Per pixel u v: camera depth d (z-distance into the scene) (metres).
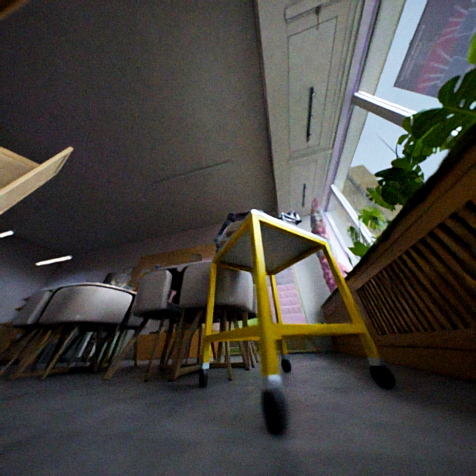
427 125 0.851
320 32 1.706
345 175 3.210
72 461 0.261
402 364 0.929
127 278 2.349
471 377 0.572
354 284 1.333
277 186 3.363
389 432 0.295
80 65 2.114
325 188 3.439
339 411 0.392
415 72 1.335
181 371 0.985
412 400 0.436
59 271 5.685
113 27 1.877
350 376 0.751
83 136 2.810
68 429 0.372
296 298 2.885
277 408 0.318
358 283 1.262
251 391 0.595
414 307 0.765
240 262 1.139
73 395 0.668
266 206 4.444
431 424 0.315
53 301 1.436
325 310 2.549
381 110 1.719
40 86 2.264
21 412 0.499
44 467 0.251
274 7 1.566
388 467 0.216
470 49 0.553
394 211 3.567
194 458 0.253
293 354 2.231
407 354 0.872
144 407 0.488
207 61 2.134
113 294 1.590
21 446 0.312
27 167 1.385
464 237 0.513
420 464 0.219
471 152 0.456
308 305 2.884
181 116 2.629
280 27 1.667
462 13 1.001
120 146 2.974
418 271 0.705
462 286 0.551
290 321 2.690
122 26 1.874
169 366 1.285
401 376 0.702
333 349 2.427
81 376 1.193
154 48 2.022
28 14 1.782
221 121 2.712
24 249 5.181
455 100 0.752
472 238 0.493
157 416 0.418
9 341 3.572
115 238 5.399
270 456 0.249
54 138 2.817
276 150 2.732
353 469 0.216
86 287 1.485
